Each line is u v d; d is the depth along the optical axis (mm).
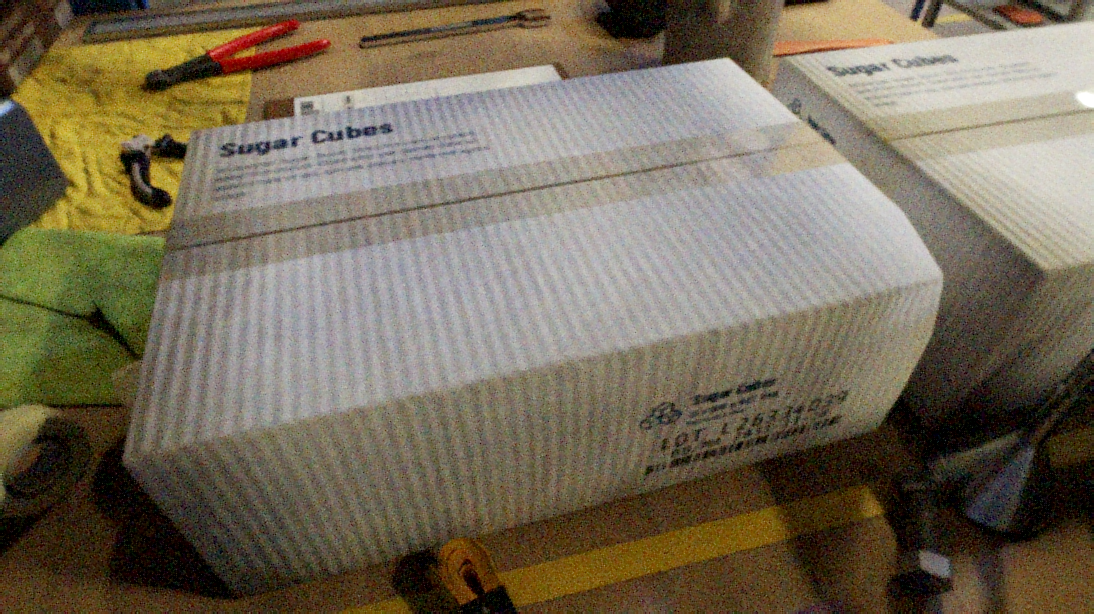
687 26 535
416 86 679
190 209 322
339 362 250
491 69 718
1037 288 290
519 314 268
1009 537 326
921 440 368
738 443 331
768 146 361
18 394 394
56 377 404
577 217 315
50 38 1283
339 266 290
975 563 317
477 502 299
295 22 789
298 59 742
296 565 296
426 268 289
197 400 237
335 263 292
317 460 246
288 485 252
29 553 324
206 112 651
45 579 314
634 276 284
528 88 413
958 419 368
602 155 355
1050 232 304
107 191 552
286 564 293
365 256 295
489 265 290
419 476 272
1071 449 362
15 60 1152
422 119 385
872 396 338
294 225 312
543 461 290
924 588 296
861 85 413
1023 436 313
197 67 697
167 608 304
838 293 275
